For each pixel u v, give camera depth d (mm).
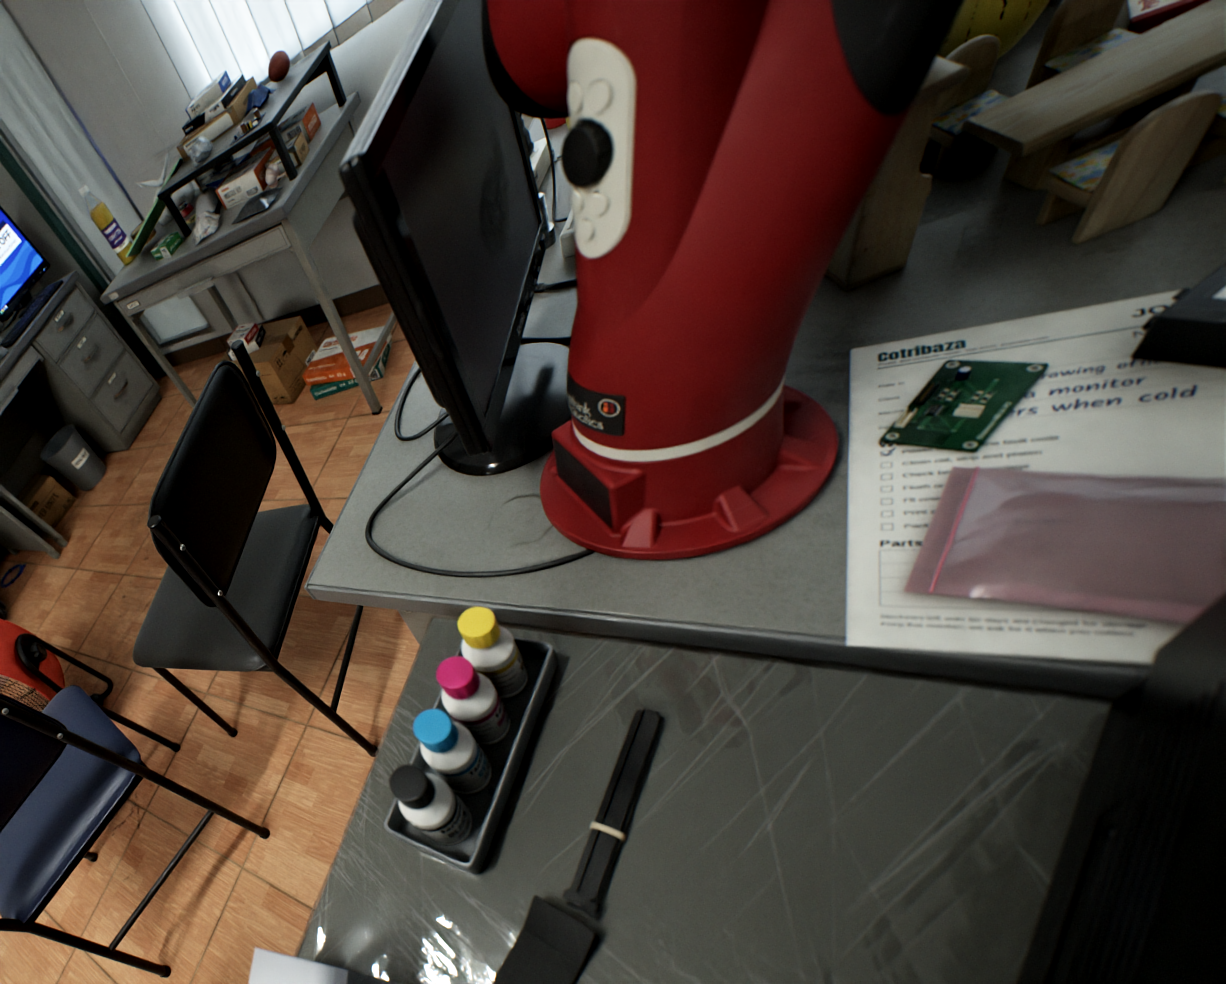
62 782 1190
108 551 2623
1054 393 388
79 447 2951
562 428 513
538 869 414
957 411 408
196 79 1900
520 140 564
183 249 1807
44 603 2713
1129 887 212
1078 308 405
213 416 906
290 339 2277
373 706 1417
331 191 1659
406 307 431
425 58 410
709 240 318
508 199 549
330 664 1561
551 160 816
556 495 551
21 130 2500
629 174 311
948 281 465
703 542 452
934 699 345
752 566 438
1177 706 231
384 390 2073
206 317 2922
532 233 604
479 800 457
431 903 442
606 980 362
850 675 373
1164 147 379
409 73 393
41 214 2750
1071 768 303
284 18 1658
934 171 517
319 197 1625
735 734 390
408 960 430
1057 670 327
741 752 384
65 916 1626
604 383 411
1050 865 291
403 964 431
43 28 2048
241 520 995
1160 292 385
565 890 392
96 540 2750
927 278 476
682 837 378
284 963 366
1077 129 419
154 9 1777
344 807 1321
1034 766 310
